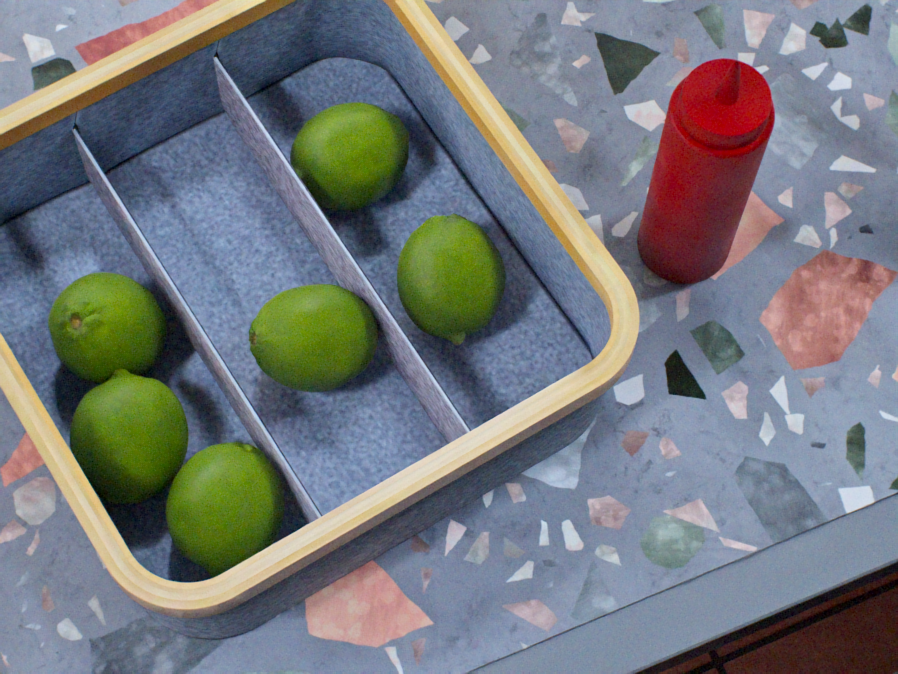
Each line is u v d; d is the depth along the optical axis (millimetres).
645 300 1148
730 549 1089
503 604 1075
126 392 1049
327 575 1058
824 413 1121
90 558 1083
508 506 1098
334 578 1070
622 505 1098
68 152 1129
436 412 1083
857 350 1137
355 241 1153
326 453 1099
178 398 1113
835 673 1845
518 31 1220
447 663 1062
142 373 1090
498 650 1065
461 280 1076
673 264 1130
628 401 1123
